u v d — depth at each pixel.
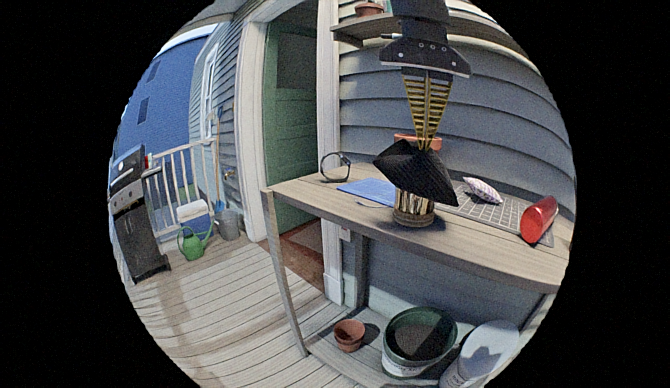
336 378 0.723
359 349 0.820
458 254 0.279
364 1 0.596
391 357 0.573
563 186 0.314
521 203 0.433
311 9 1.974
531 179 0.439
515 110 0.414
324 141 0.963
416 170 0.305
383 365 0.657
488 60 0.412
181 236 1.886
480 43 0.391
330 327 0.960
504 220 0.355
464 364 0.387
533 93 0.325
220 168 2.206
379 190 0.533
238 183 1.885
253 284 1.374
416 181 0.308
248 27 1.205
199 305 1.063
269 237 0.610
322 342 0.864
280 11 1.103
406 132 0.730
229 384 0.525
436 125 0.284
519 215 0.368
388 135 0.780
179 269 1.368
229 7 1.150
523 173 0.461
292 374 0.728
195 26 1.045
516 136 0.447
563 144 0.267
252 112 1.577
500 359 0.300
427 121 0.282
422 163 0.303
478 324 0.658
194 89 3.009
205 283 1.293
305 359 0.837
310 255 1.744
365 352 0.800
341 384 0.684
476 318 0.671
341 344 0.761
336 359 0.764
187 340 0.714
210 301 1.133
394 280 0.933
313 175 0.685
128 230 0.862
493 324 0.508
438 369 0.613
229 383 0.533
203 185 3.219
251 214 1.806
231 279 1.392
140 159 0.956
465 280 0.691
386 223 0.382
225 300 1.176
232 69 1.555
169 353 0.437
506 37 0.206
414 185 0.310
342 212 0.428
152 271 1.203
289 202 0.522
